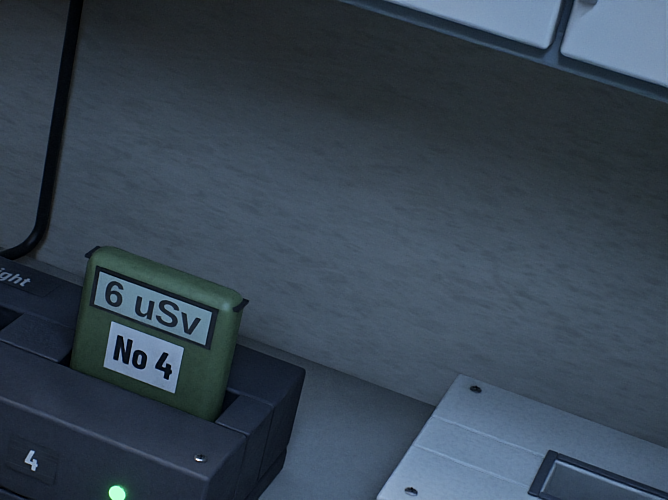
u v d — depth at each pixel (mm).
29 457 590
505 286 725
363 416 730
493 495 587
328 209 742
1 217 804
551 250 712
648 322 708
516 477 601
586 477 617
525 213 710
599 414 730
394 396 753
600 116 685
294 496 660
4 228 805
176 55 742
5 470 597
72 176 782
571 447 631
